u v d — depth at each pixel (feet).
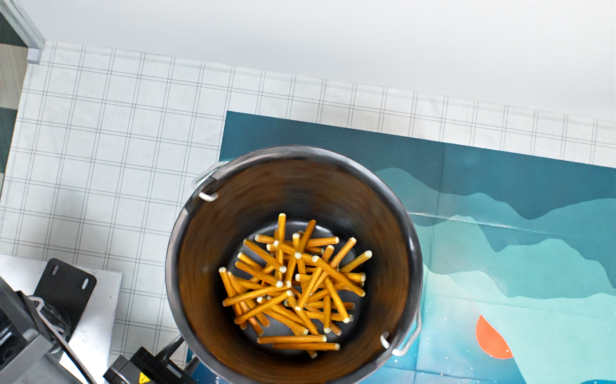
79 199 5.400
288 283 5.070
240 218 5.069
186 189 5.409
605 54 4.482
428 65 5.024
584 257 5.351
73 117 5.469
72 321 5.235
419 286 4.453
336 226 5.281
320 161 4.578
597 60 4.574
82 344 5.249
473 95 5.394
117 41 5.384
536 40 4.453
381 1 4.291
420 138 5.450
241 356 4.824
